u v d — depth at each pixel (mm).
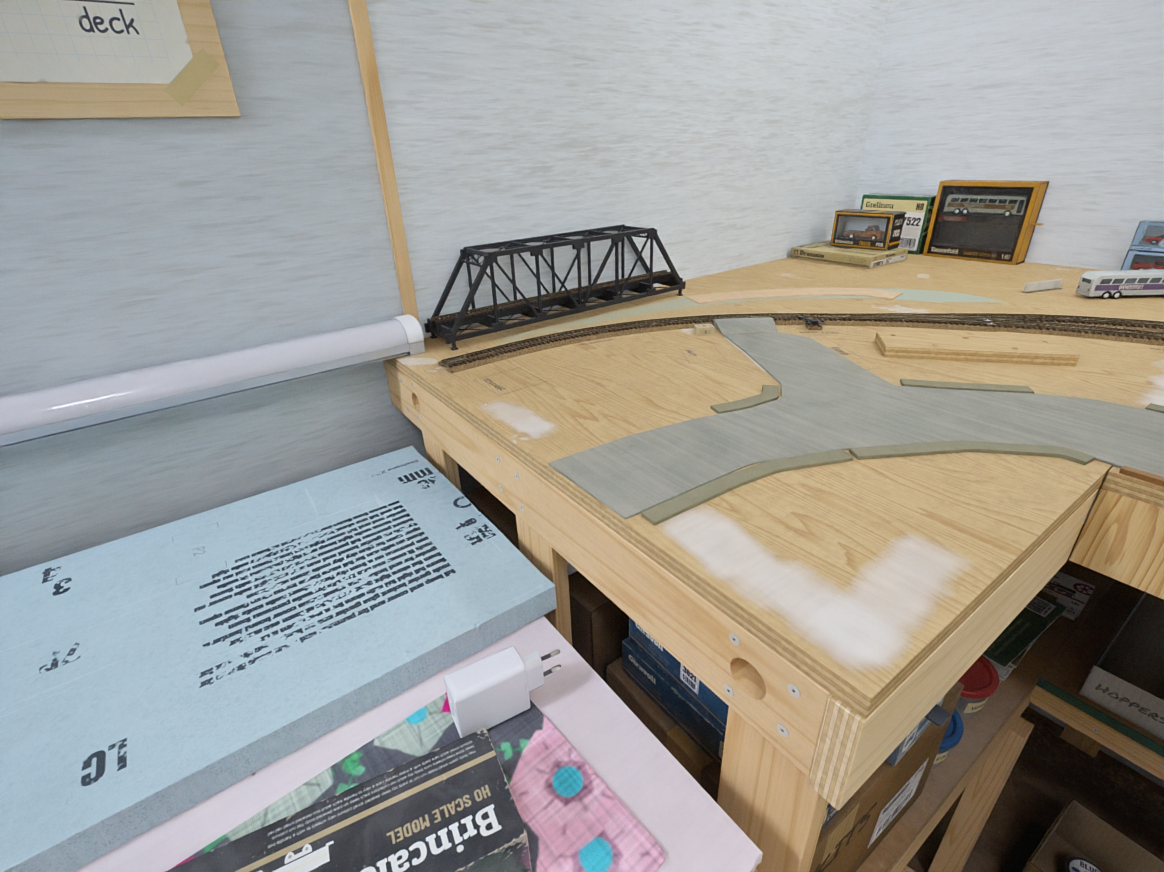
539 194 862
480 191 807
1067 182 1030
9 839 358
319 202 698
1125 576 447
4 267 559
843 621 312
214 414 712
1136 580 442
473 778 359
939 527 383
